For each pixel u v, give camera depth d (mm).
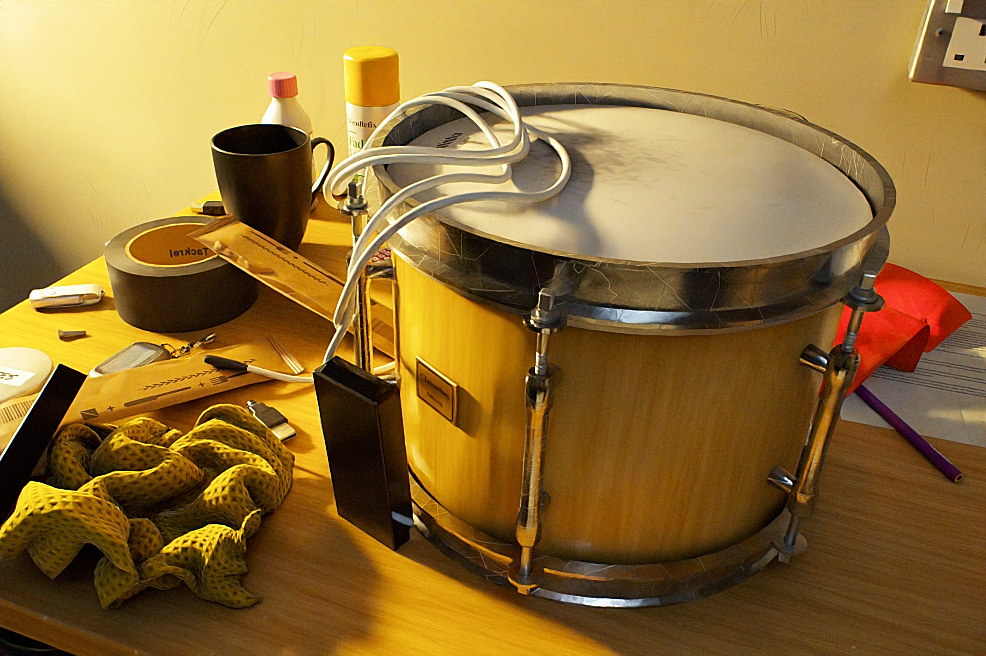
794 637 433
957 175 757
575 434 400
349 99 778
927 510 518
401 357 472
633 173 460
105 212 1134
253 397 592
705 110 557
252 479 470
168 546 431
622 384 382
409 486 462
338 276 748
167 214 1099
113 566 415
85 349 635
